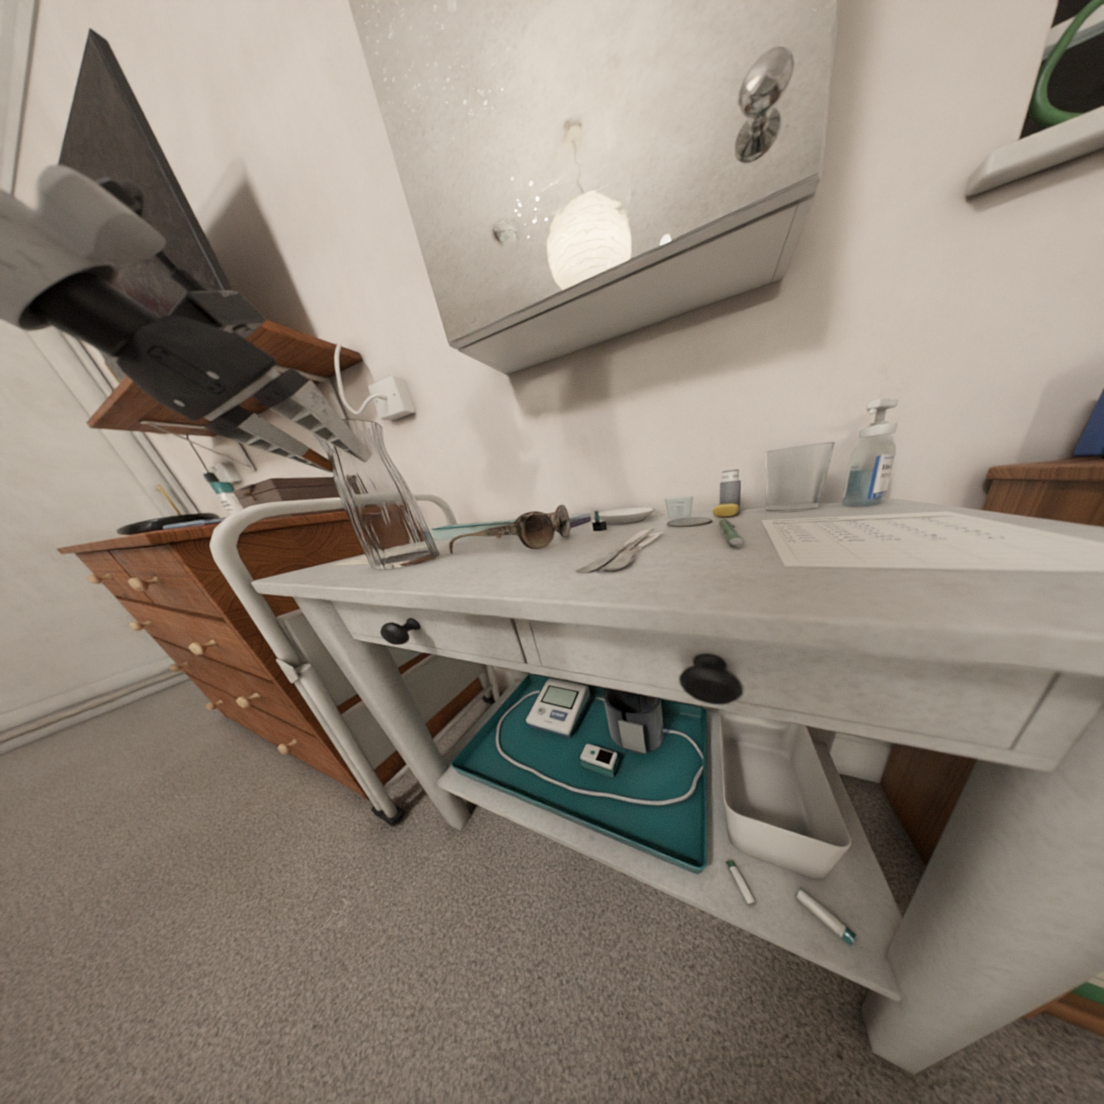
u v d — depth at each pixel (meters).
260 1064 0.371
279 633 0.414
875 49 0.282
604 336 0.455
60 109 0.699
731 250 0.309
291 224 0.595
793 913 0.336
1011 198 0.288
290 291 0.666
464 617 0.285
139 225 0.166
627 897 0.479
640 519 0.472
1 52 0.670
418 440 0.706
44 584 1.108
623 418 0.509
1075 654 0.098
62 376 1.136
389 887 0.530
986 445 0.362
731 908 0.346
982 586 0.133
